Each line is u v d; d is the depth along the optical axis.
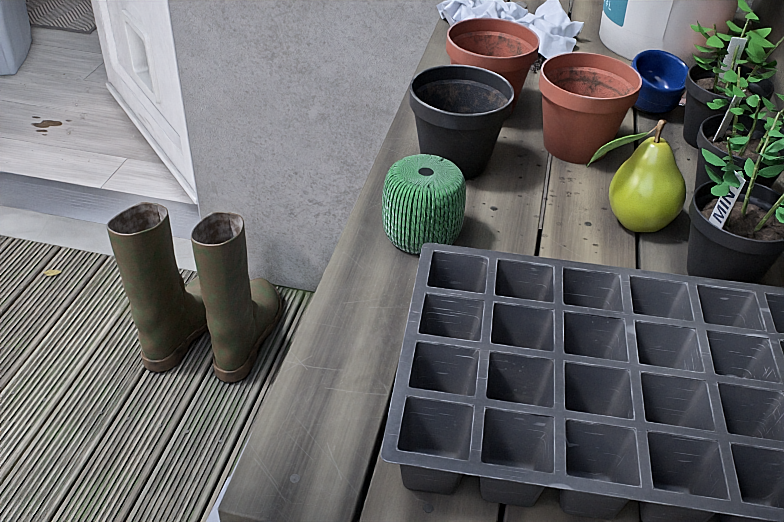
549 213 0.773
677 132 0.903
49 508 1.390
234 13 1.435
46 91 2.511
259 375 1.648
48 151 2.250
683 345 0.596
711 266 0.672
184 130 1.937
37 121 2.371
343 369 0.607
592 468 0.538
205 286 1.453
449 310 0.611
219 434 1.526
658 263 0.721
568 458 0.536
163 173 2.190
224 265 1.415
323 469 0.537
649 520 0.506
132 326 1.741
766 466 0.514
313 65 1.467
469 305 0.605
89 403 1.573
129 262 1.435
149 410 1.563
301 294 1.838
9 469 1.452
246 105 1.557
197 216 2.040
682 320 0.592
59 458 1.473
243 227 1.451
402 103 0.928
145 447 1.496
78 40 2.797
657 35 0.999
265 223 1.744
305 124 1.555
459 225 0.709
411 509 0.517
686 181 0.827
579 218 0.769
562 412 0.520
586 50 1.060
